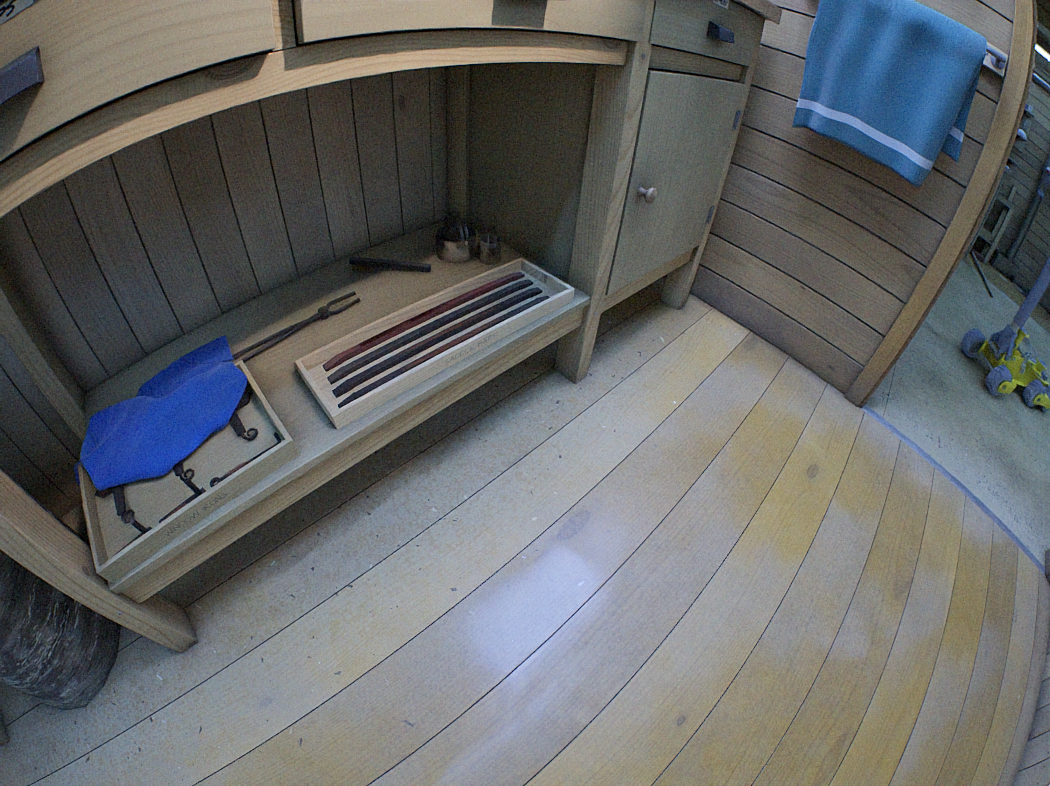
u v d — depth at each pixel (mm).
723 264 1204
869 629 622
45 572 300
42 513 321
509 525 785
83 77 153
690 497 838
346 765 482
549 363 1083
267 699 531
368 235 956
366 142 802
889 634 607
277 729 501
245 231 732
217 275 739
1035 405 1137
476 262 925
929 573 686
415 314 774
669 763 502
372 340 710
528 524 789
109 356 636
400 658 609
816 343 1082
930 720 461
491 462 878
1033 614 540
